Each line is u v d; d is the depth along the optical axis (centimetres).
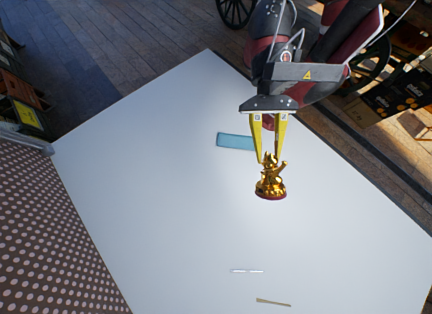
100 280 51.1
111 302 48.7
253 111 31.0
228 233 62.2
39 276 37.6
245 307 53.5
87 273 49.0
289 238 62.0
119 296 52.7
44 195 55.5
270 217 64.8
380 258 59.8
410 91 126.6
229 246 60.5
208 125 80.4
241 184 69.6
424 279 57.1
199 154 74.4
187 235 61.6
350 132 178.6
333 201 67.8
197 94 87.7
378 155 168.2
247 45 34.3
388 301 54.5
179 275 56.6
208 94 87.9
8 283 31.8
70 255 48.4
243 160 73.8
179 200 66.4
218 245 60.6
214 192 68.0
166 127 79.4
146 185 68.4
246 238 61.7
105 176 69.4
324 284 56.4
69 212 60.0
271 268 58.1
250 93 89.0
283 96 30.2
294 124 82.0
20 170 53.7
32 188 53.1
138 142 75.9
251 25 28.6
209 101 86.1
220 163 73.0
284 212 65.6
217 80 92.0
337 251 60.5
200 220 63.8
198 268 57.6
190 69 94.9
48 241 45.6
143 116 81.5
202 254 59.3
